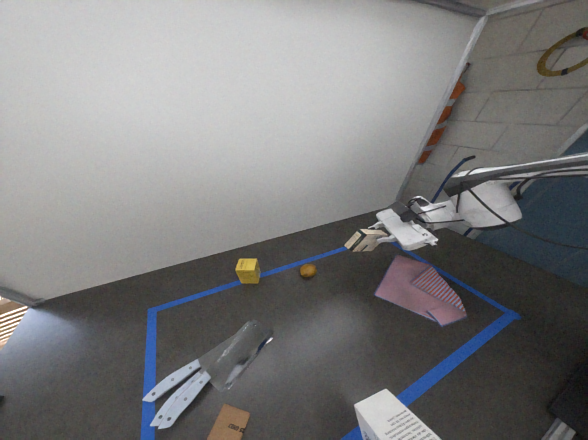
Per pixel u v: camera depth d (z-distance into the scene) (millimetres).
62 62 374
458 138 1446
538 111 1087
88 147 471
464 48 726
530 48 1032
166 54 424
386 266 817
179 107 493
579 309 640
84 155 478
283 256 877
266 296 695
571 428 395
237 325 605
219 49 453
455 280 749
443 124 1450
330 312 639
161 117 491
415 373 493
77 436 404
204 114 525
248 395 459
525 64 1065
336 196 987
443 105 852
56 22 344
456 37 683
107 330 595
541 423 414
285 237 1002
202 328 597
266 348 547
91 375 496
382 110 757
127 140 493
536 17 983
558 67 983
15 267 580
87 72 395
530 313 629
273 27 467
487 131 1296
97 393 465
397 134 877
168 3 380
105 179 528
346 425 414
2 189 457
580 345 546
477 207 416
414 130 906
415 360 518
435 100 837
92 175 511
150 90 450
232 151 621
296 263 837
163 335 580
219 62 468
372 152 886
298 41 505
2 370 507
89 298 695
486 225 422
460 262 833
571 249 883
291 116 625
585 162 290
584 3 868
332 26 514
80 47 372
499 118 1226
